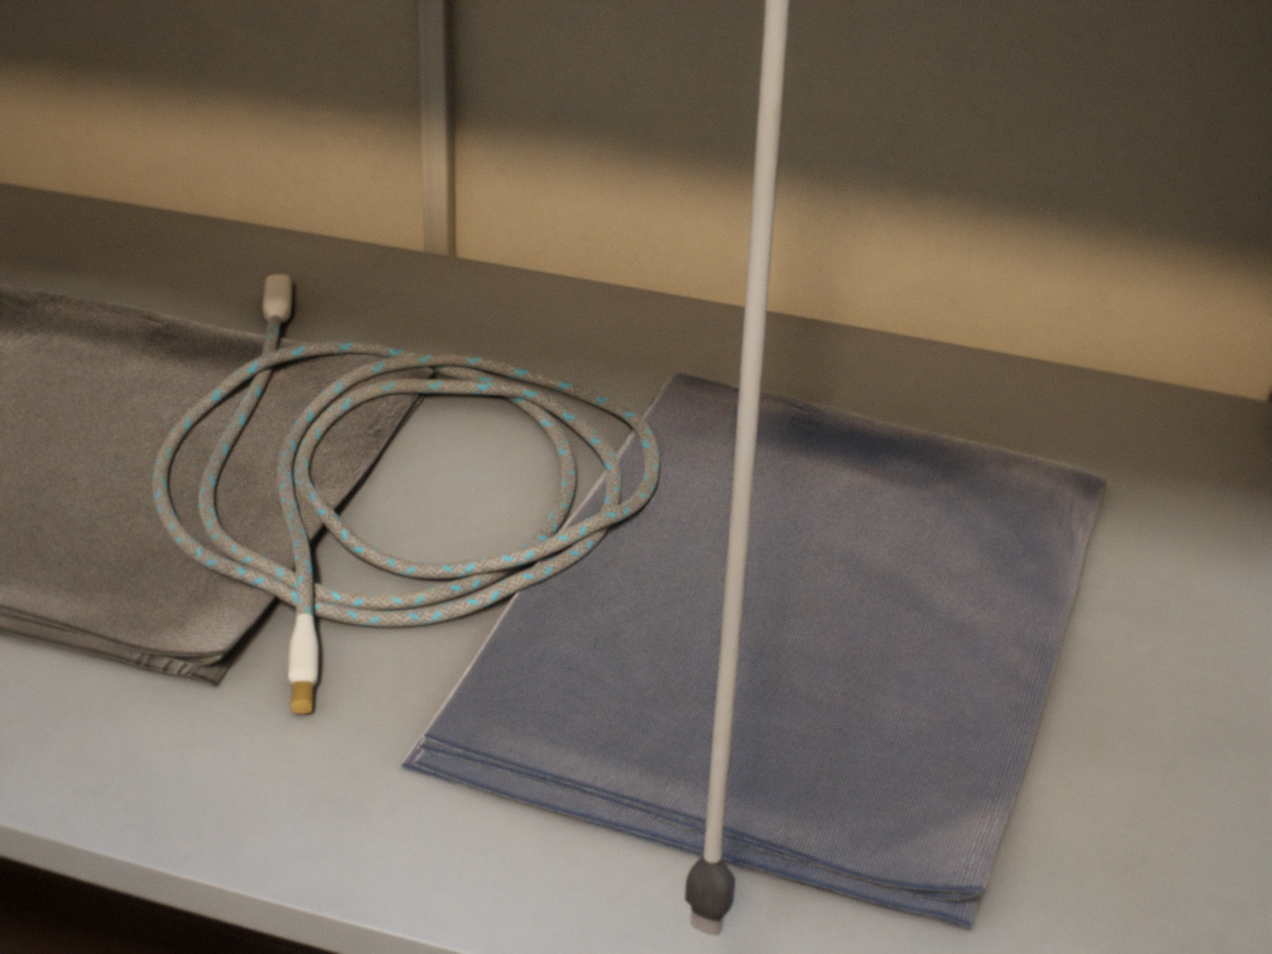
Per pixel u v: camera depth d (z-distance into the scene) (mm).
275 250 1039
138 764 699
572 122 1005
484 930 640
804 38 940
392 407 897
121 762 700
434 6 973
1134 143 920
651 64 972
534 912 647
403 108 1030
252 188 1089
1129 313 974
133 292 996
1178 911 655
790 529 829
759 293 378
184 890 658
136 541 804
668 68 971
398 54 1011
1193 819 694
